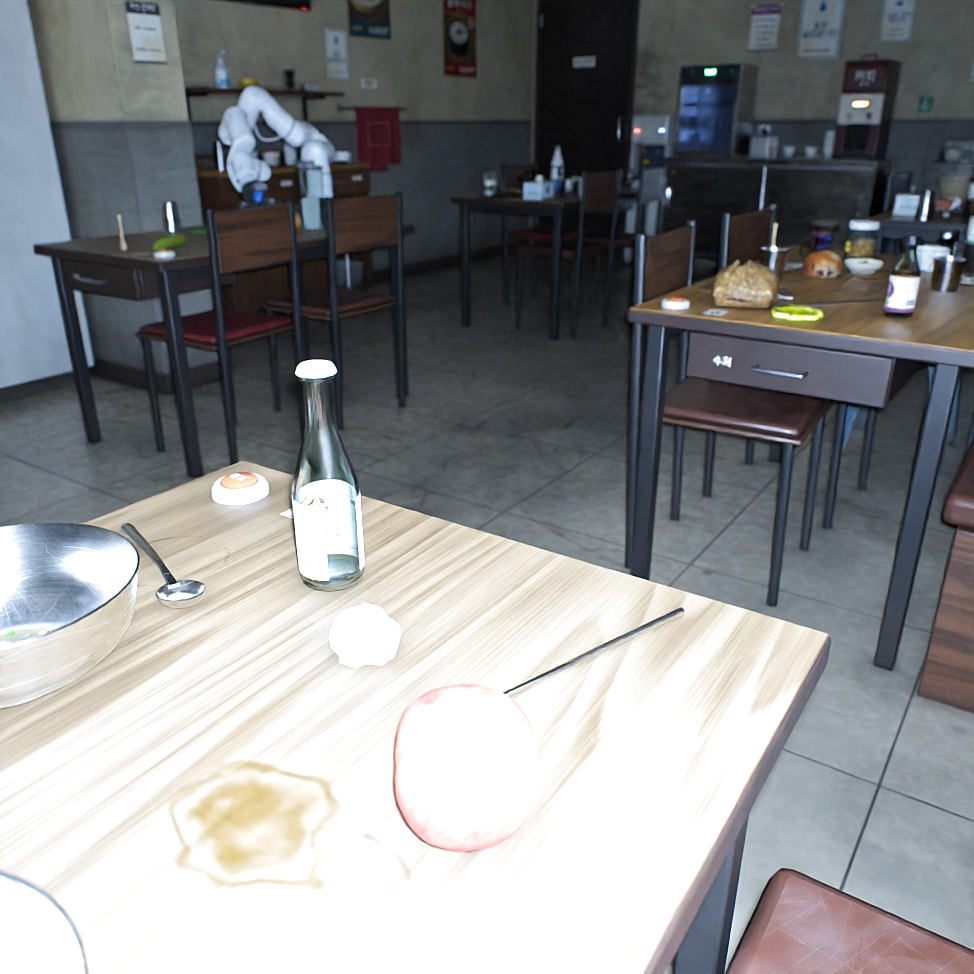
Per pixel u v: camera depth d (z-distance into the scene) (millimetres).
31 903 371
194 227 3369
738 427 2002
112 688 628
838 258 2256
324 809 517
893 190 4172
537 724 589
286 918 446
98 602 696
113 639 613
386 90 5991
